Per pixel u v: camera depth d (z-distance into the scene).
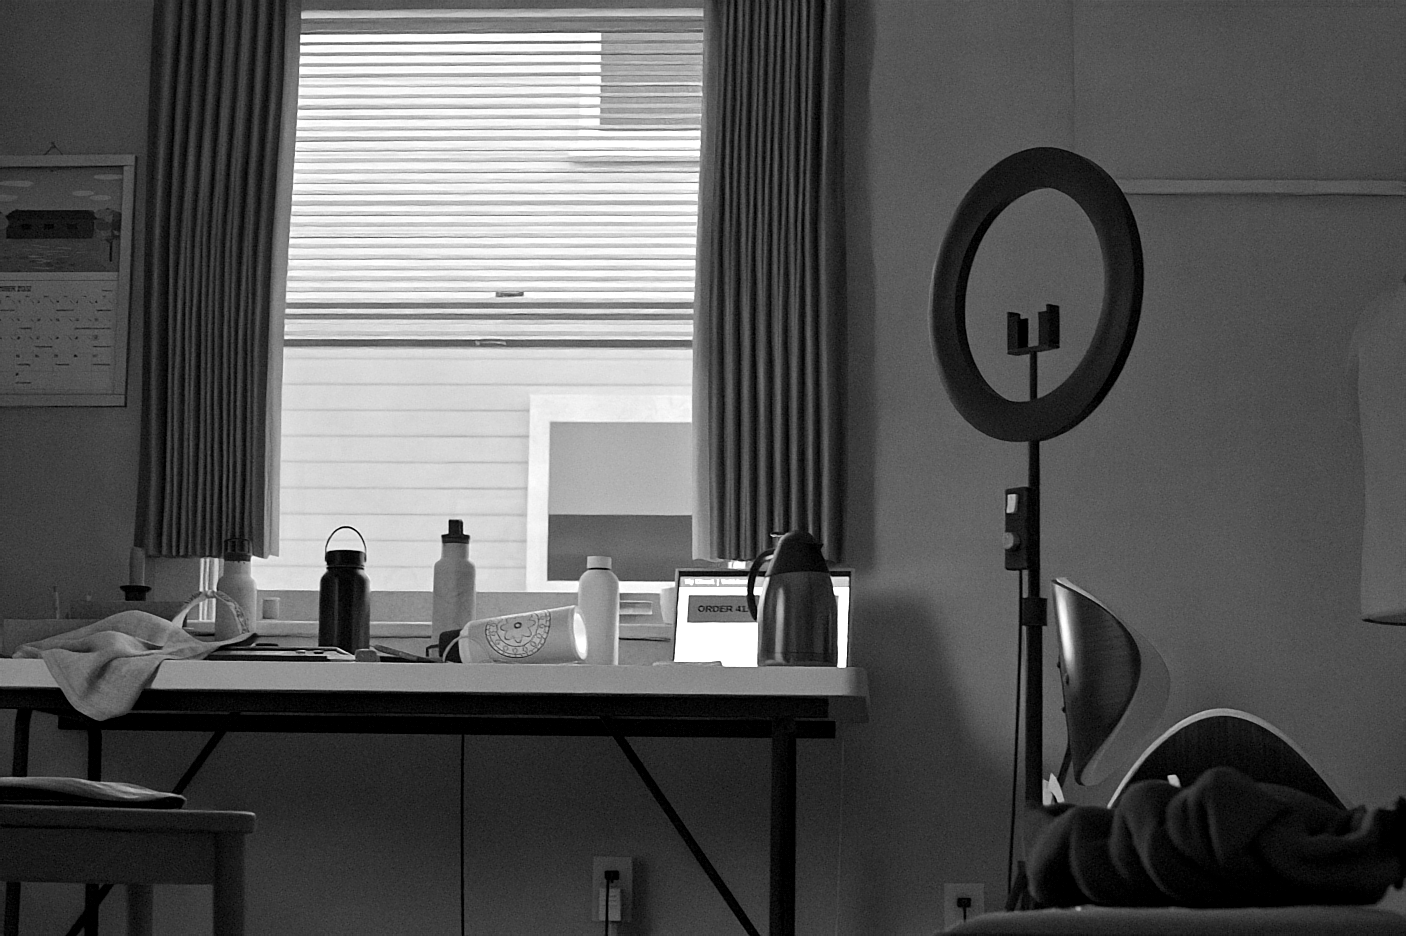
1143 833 2.336
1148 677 5.215
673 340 5.754
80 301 5.858
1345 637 5.633
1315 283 5.729
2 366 5.850
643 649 5.691
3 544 5.808
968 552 5.697
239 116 5.815
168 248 5.817
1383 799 5.587
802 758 5.661
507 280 5.791
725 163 5.745
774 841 4.983
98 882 3.630
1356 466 5.676
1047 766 5.632
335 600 5.460
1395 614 5.221
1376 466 5.283
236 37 5.844
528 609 5.781
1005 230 5.779
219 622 5.609
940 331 4.828
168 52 5.841
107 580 5.786
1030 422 4.652
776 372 5.678
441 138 5.847
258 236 5.784
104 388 5.831
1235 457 5.692
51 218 5.885
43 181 5.897
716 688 4.928
